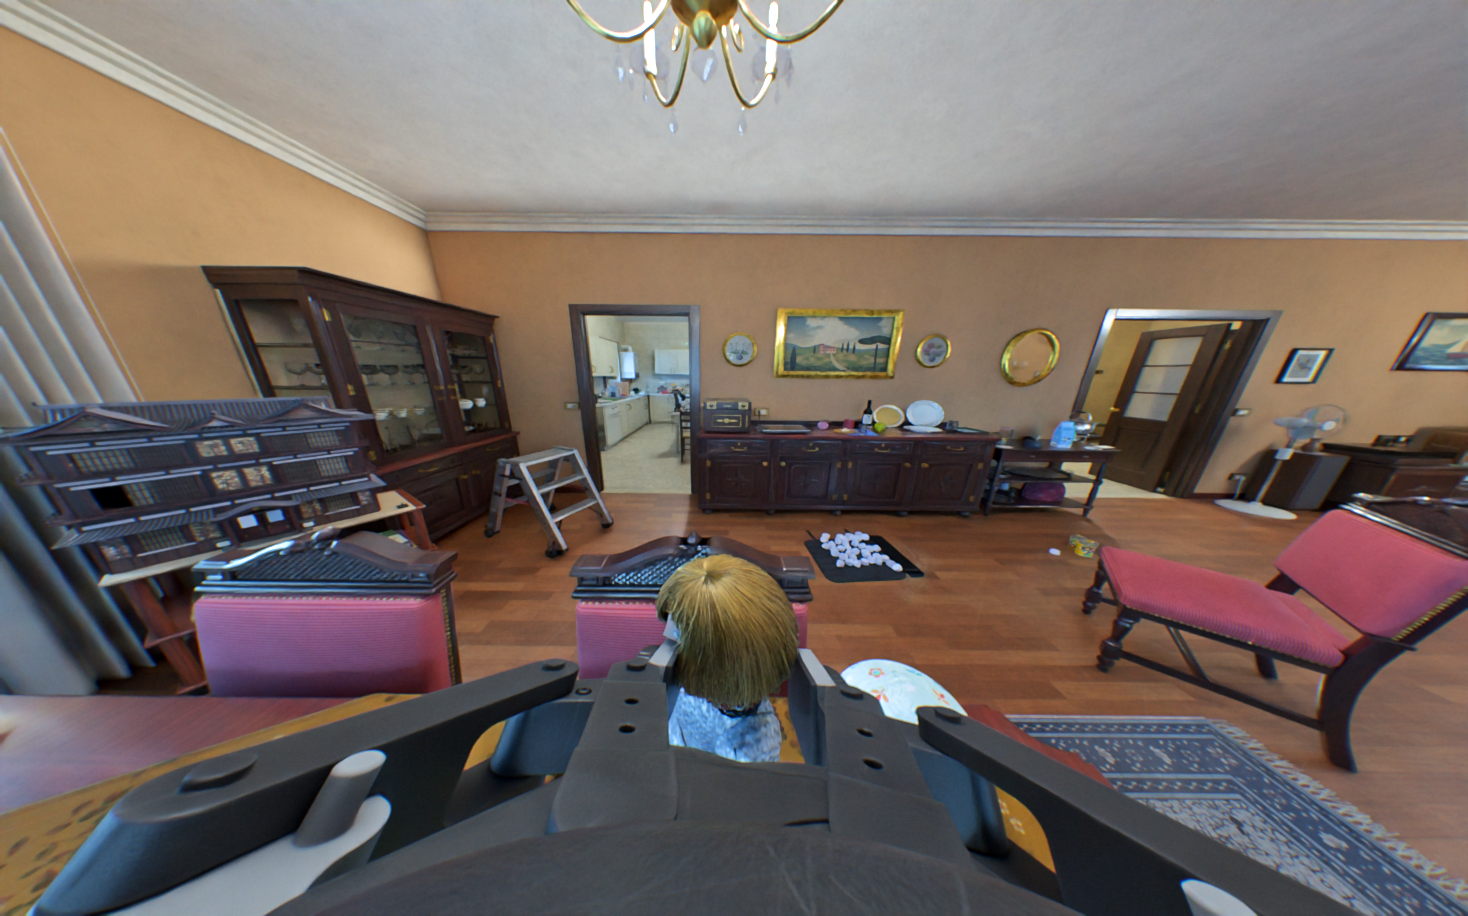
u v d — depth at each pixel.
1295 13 0.987
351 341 1.577
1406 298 2.500
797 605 0.593
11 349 0.946
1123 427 3.412
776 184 1.899
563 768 0.064
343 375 1.544
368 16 1.020
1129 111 1.356
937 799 0.059
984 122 1.422
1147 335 3.223
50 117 1.056
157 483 0.967
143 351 1.232
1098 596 1.474
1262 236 2.355
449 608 0.651
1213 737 1.002
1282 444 2.855
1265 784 0.887
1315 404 2.748
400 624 0.587
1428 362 2.635
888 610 1.537
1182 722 1.045
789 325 2.566
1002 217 2.254
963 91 1.268
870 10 0.990
